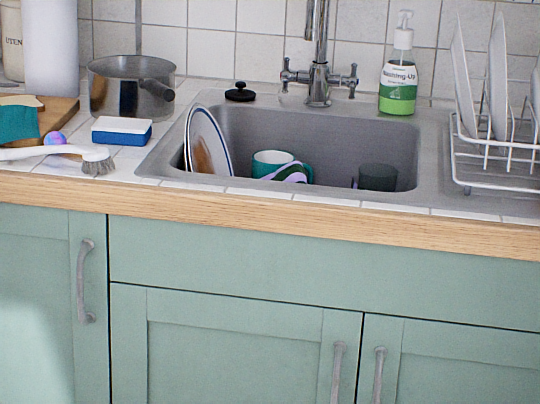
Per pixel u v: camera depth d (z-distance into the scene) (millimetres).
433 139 1642
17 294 1520
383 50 1861
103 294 1485
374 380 1465
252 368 1502
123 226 1434
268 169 1714
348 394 1482
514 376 1432
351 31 1857
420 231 1332
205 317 1471
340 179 1790
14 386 1590
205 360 1510
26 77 1746
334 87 1905
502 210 1358
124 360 1525
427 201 1379
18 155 1429
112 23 1929
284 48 1894
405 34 1707
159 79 1634
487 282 1373
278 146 1789
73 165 1455
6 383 1591
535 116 1498
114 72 1749
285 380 1500
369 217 1337
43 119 1589
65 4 1689
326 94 1780
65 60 1725
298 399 1510
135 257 1451
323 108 1780
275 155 1784
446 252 1365
